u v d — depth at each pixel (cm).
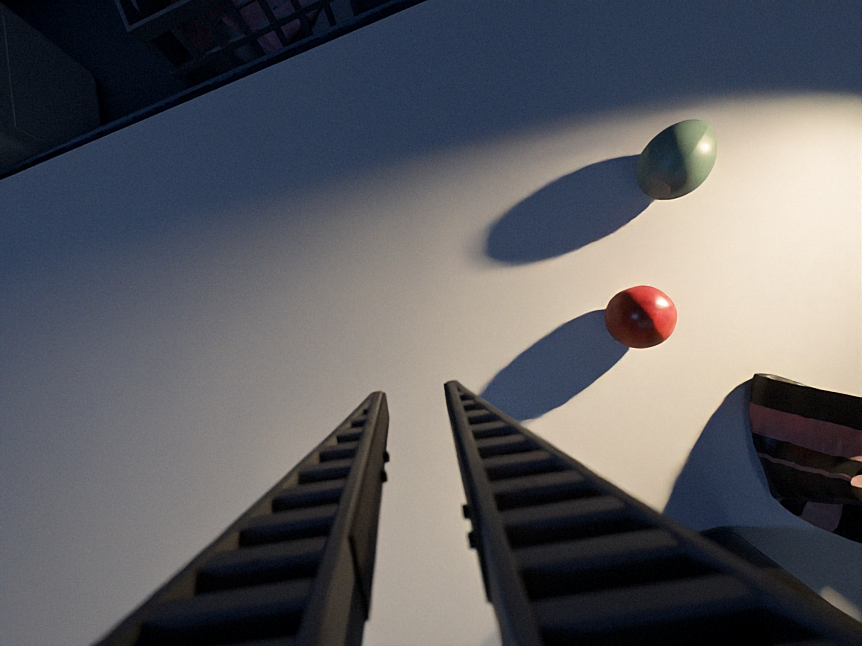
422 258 39.8
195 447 40.1
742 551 31.9
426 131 40.7
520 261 39.0
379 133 41.1
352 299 40.0
